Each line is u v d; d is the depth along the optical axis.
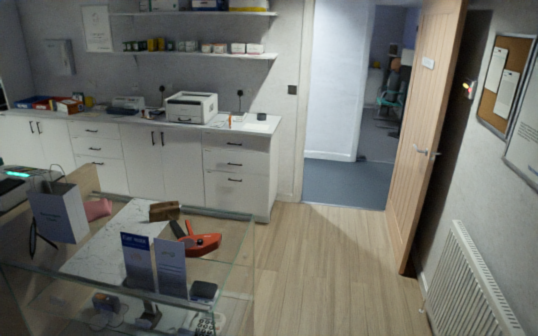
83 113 2.973
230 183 2.891
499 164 1.469
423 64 2.343
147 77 3.139
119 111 2.934
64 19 3.026
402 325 2.034
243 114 2.923
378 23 6.771
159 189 3.054
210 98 2.789
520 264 1.214
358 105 4.099
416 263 2.517
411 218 2.305
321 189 3.698
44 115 2.924
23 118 3.008
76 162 3.107
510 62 1.416
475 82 1.769
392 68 5.648
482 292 1.328
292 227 3.018
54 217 1.157
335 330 2.000
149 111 2.818
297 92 2.961
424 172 2.121
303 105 2.986
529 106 1.252
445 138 2.232
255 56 2.636
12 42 3.048
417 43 2.560
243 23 2.787
